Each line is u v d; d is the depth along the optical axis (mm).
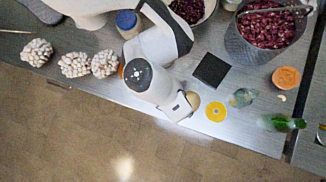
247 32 616
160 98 425
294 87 666
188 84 729
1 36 915
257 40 607
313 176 1336
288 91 667
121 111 1645
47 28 879
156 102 443
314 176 1335
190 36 425
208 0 723
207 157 1471
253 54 591
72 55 754
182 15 752
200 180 1451
